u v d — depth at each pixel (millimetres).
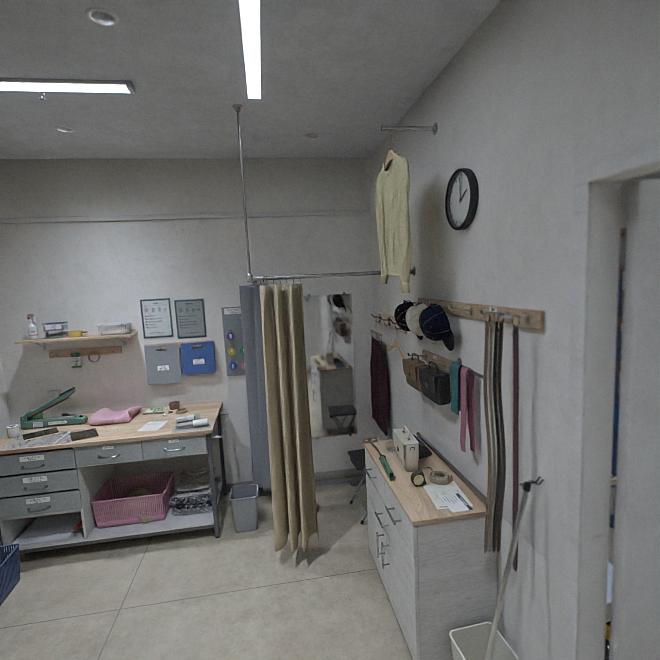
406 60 2016
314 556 2838
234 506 3101
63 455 2843
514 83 1556
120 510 3274
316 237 3636
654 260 1238
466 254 2011
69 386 3455
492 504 1749
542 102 1413
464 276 2047
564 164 1332
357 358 3822
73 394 3467
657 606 1396
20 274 3300
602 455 1344
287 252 3611
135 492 3311
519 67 1521
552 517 1509
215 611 2403
